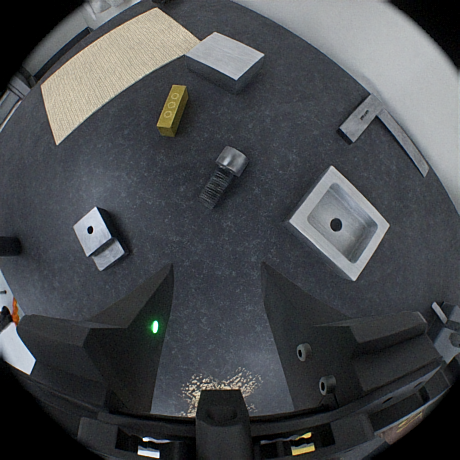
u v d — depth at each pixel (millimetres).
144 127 278
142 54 284
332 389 51
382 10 196
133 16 294
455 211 298
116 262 265
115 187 271
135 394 65
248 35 298
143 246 268
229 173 257
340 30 302
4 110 680
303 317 76
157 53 285
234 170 253
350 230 274
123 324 67
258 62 261
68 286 258
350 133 279
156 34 288
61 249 261
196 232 273
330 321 72
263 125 286
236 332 267
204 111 284
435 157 355
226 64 251
